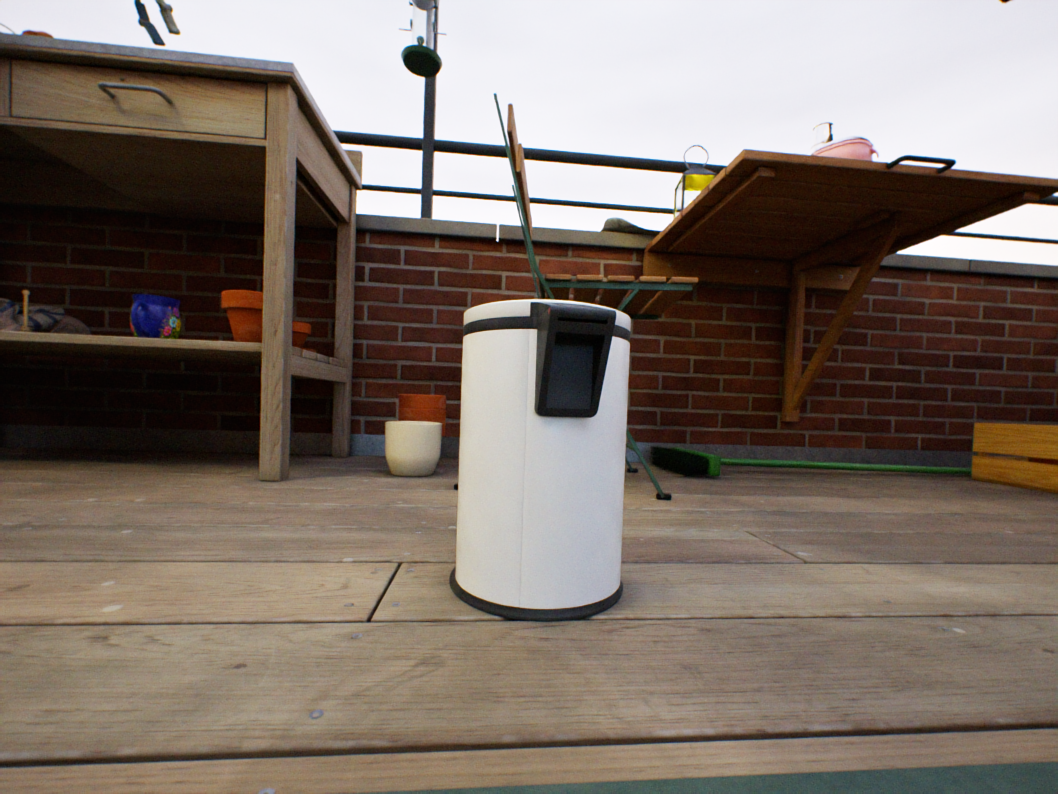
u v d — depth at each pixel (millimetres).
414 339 1525
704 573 527
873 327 1683
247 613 391
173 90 961
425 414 1275
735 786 222
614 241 1556
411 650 342
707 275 1573
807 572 543
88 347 1045
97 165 1092
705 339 1622
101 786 215
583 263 1573
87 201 1374
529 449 395
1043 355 1753
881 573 549
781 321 1648
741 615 423
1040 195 1077
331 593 437
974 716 288
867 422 1690
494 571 407
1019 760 253
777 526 761
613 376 419
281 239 986
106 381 1438
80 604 396
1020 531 787
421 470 1126
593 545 411
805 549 634
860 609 444
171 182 1166
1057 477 1223
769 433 1654
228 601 412
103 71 948
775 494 1061
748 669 332
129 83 953
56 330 1189
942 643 381
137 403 1448
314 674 308
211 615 385
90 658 317
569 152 1715
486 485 411
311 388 1498
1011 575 558
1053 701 307
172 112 962
